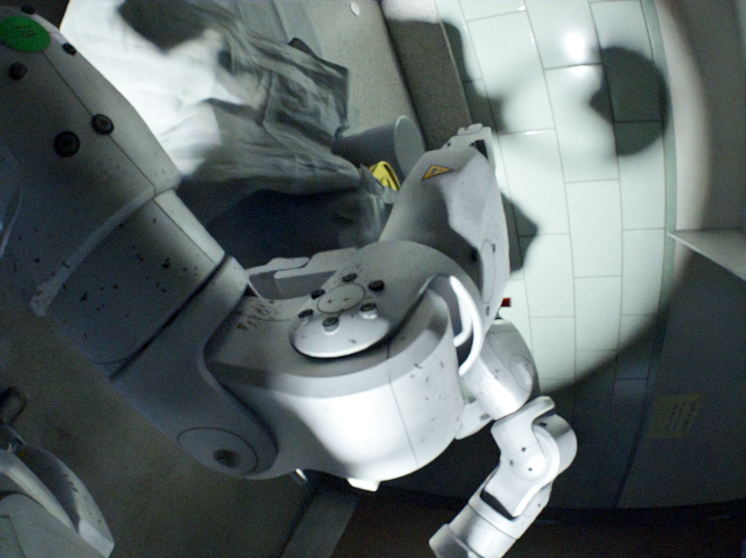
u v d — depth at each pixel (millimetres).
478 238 157
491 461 1247
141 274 96
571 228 693
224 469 116
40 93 74
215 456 111
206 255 113
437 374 105
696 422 810
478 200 163
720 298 616
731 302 606
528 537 1250
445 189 158
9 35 64
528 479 298
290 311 132
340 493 1715
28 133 71
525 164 662
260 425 112
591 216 661
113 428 983
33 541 113
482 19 540
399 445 105
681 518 991
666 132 509
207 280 118
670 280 649
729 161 476
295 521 1639
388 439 103
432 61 605
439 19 556
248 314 131
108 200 87
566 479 1162
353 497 1677
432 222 152
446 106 644
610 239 668
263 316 131
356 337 104
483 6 525
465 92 629
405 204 164
